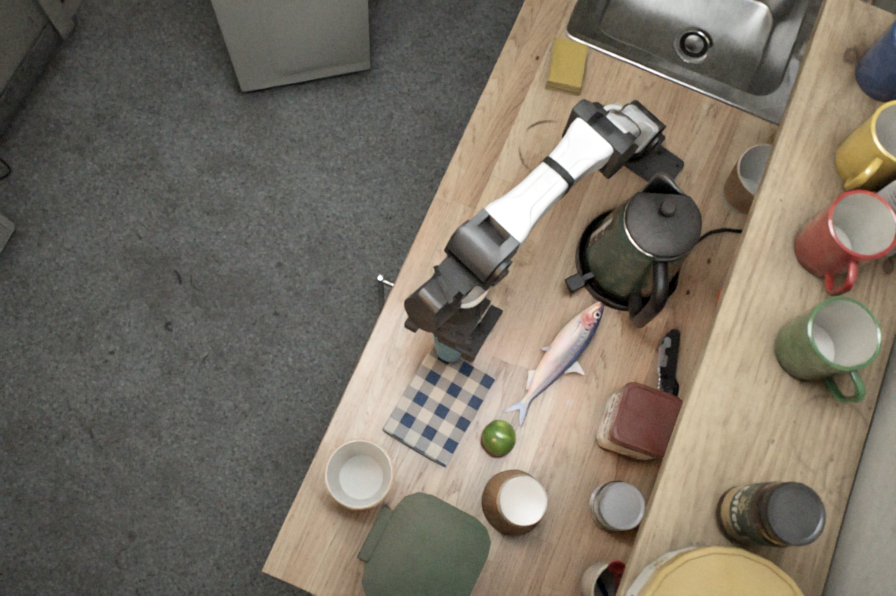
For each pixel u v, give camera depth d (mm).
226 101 2535
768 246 1068
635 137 1245
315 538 1371
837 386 1028
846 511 993
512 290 1499
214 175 2474
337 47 2377
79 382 2298
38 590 2161
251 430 2297
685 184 1574
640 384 1344
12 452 2241
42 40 2452
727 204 1564
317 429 2310
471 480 1411
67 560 2183
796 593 889
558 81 1577
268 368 2343
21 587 2160
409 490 1400
